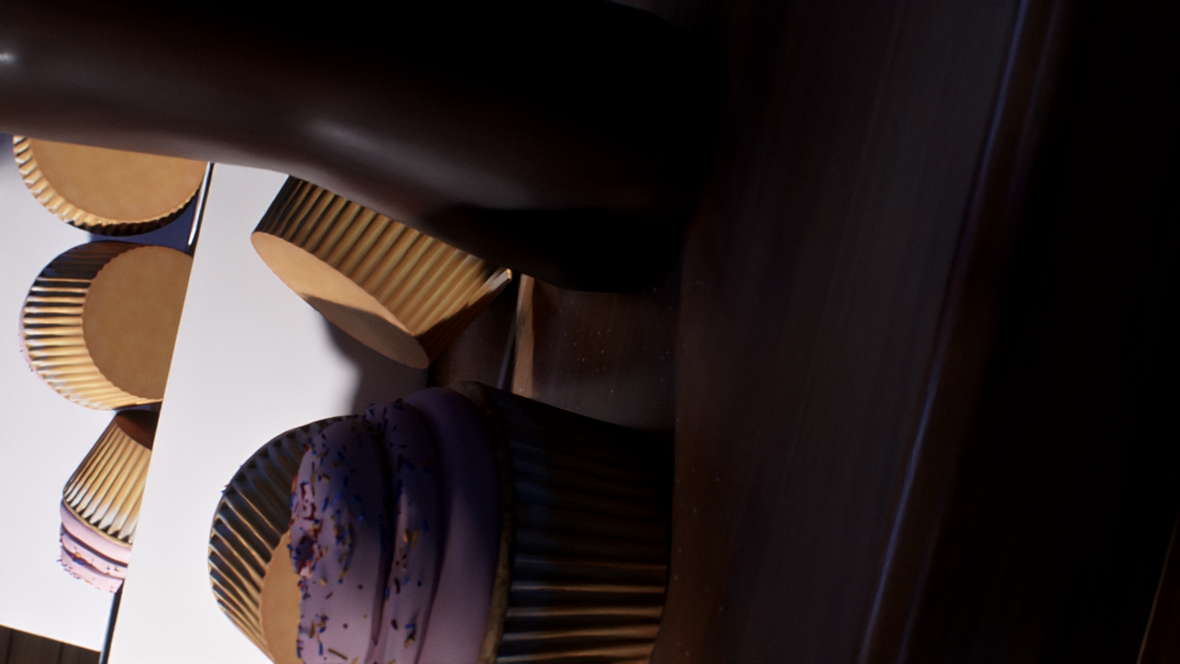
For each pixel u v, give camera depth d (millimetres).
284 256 199
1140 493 112
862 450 106
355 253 185
